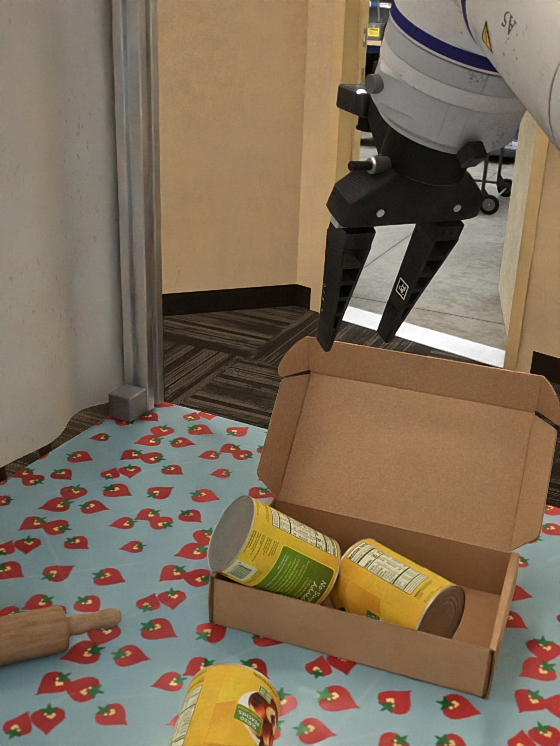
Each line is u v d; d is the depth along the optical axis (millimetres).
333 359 1006
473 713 795
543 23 388
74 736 755
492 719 789
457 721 785
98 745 748
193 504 1085
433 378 973
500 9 421
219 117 3708
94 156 1184
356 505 975
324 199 3876
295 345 995
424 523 952
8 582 938
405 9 518
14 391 1135
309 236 3982
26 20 1019
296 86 3762
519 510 928
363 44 3692
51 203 1130
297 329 3871
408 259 673
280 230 3982
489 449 955
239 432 1256
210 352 3609
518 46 407
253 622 871
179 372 3422
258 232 3952
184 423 1274
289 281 4089
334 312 657
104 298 1264
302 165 3896
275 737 762
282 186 3908
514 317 3470
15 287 1095
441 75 518
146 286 1231
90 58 1136
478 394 965
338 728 773
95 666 831
